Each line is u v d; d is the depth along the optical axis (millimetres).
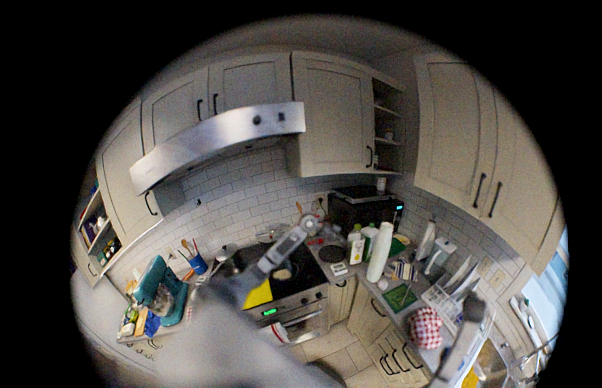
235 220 924
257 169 770
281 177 876
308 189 1014
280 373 95
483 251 448
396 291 681
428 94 166
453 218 602
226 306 149
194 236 825
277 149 733
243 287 351
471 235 509
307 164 606
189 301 679
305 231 522
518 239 132
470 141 173
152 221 376
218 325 127
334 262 861
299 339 1154
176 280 669
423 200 776
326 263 879
